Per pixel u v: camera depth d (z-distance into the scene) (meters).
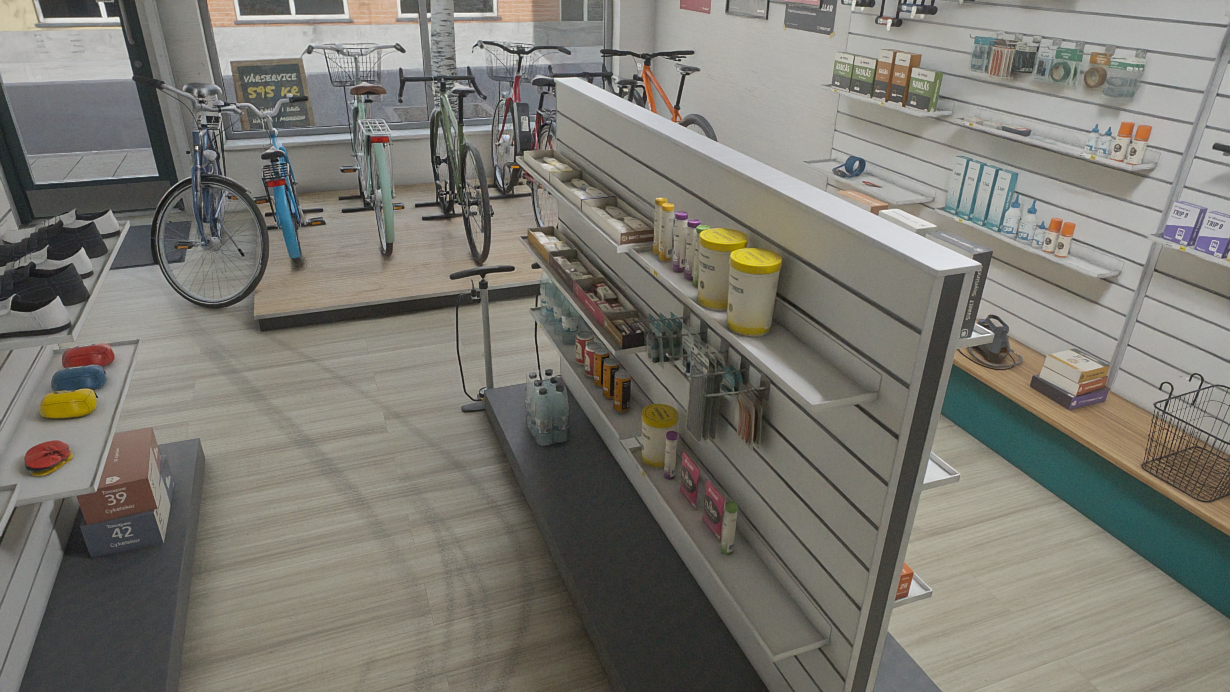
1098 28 2.885
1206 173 2.615
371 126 4.760
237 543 2.662
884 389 1.409
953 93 3.566
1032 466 3.044
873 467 1.474
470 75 5.140
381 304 4.253
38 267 2.076
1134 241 2.882
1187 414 2.797
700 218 1.978
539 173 2.767
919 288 1.287
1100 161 2.829
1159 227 2.794
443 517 2.798
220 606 2.412
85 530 2.372
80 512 2.607
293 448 3.161
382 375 3.698
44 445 2.097
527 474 2.830
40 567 2.243
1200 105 2.599
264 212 5.522
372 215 5.499
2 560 2.018
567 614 2.405
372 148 4.712
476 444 3.206
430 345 3.978
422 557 2.616
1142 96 2.774
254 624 2.351
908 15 3.750
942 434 3.324
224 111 4.558
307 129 5.946
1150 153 2.776
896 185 3.998
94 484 1.982
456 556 2.623
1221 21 2.504
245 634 2.317
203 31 5.426
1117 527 2.740
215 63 5.549
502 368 3.777
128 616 2.213
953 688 2.186
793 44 4.666
